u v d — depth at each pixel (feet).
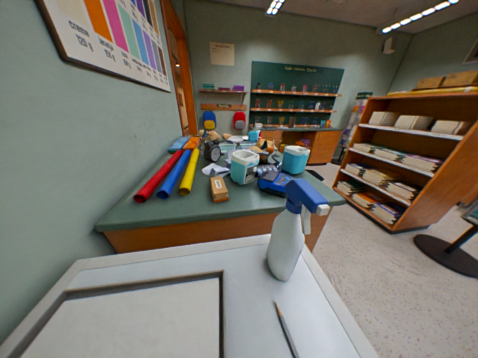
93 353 0.647
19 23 0.839
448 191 4.004
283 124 9.765
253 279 0.960
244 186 1.847
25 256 0.818
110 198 1.496
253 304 0.837
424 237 4.553
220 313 0.788
